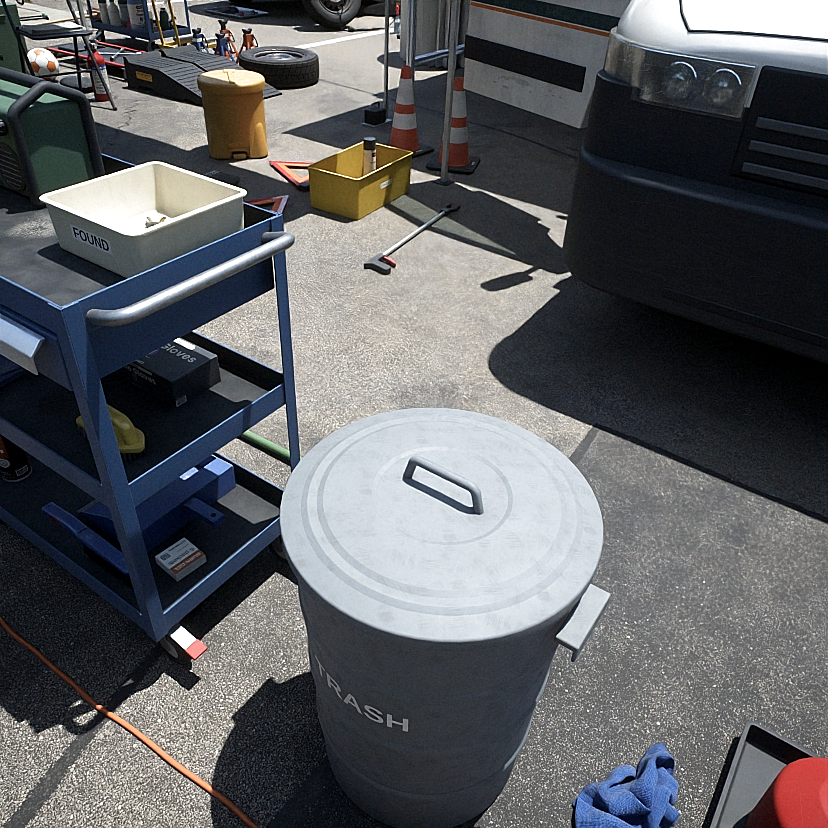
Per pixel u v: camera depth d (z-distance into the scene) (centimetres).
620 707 146.0
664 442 214.9
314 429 213.3
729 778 130.3
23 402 142.0
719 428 221.5
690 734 142.0
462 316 270.4
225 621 158.6
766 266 185.0
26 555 171.2
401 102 403.8
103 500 120.0
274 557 173.7
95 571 152.0
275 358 242.7
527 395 231.4
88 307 98.8
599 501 193.6
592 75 299.7
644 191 193.8
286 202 349.3
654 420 223.4
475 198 367.3
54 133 131.1
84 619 157.6
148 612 133.7
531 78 325.9
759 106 176.1
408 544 93.0
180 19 729.9
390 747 105.6
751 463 208.8
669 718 144.5
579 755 137.7
